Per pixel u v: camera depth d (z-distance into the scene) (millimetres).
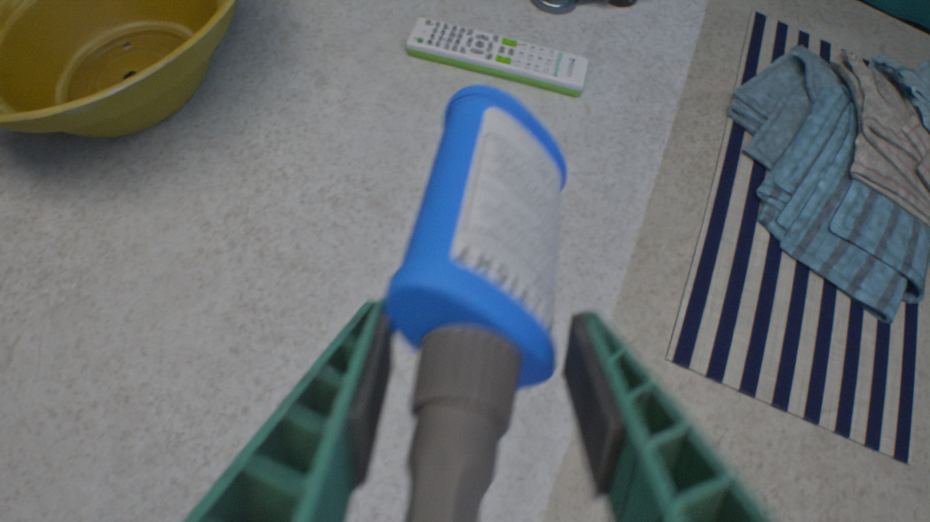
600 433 74
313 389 74
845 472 401
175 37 552
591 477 77
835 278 465
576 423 89
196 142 500
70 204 462
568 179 508
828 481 398
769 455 405
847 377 434
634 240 483
